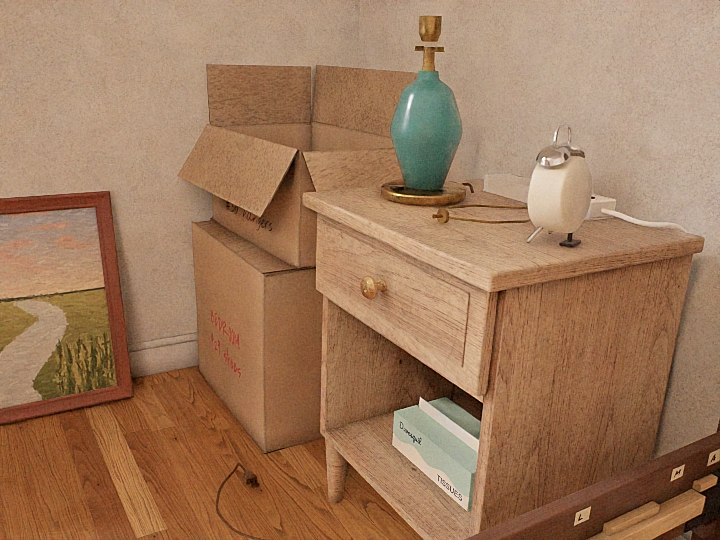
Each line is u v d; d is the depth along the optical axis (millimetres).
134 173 1635
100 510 1268
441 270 861
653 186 1120
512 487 909
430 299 886
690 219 1070
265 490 1347
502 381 835
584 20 1194
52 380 1580
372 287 957
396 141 1079
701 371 1088
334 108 1708
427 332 902
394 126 1076
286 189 1351
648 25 1088
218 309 1604
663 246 908
